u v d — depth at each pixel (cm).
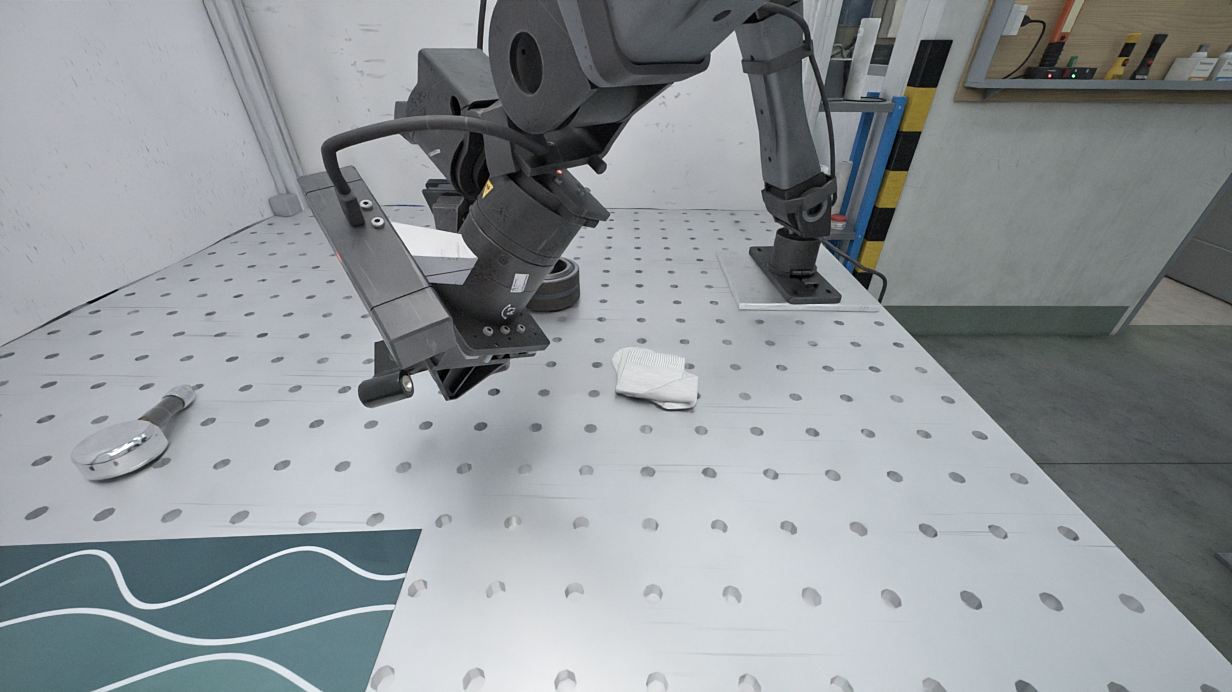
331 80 88.5
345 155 96.3
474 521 34.5
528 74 22.0
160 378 48.9
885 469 39.1
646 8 15.2
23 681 25.6
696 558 32.1
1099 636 28.1
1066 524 34.7
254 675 25.9
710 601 29.6
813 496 36.6
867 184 181.3
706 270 73.5
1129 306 209.6
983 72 150.3
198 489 36.8
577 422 43.6
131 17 68.1
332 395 46.7
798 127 54.5
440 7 82.2
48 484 37.1
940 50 153.1
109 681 25.6
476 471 38.5
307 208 99.1
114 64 65.6
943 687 25.8
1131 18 148.7
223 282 68.5
